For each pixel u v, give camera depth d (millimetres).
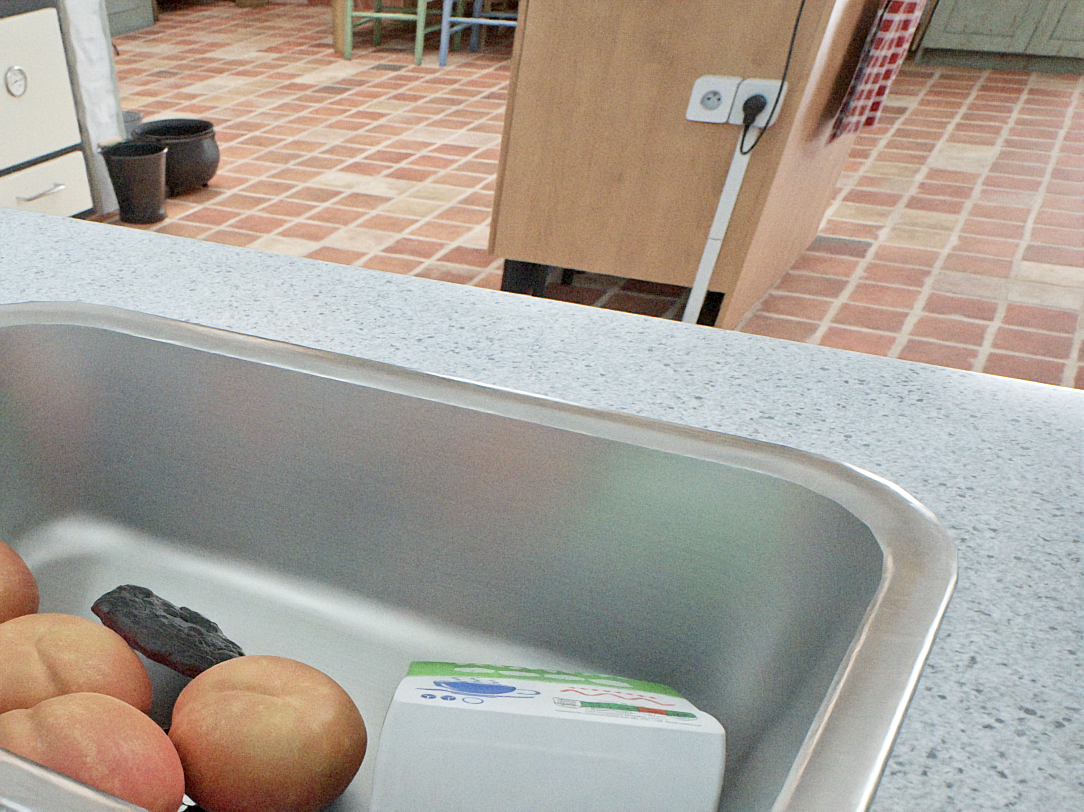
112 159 2941
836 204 3071
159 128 3279
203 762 396
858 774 259
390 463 461
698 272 2240
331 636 530
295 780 394
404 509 476
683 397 418
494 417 416
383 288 512
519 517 446
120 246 567
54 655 423
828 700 284
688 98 2016
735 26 1894
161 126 3277
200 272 535
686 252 2235
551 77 2109
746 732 431
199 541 565
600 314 481
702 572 420
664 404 414
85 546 590
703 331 464
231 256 551
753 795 319
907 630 301
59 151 2770
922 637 299
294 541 529
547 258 2399
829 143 2195
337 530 508
